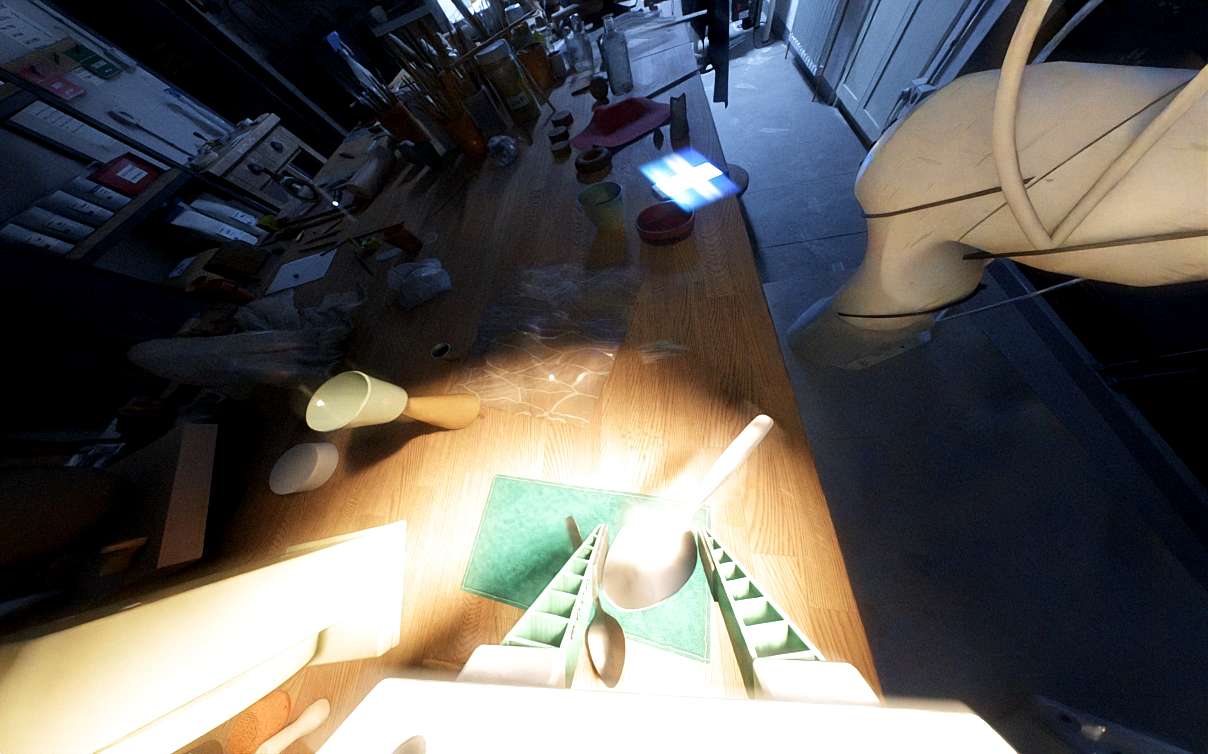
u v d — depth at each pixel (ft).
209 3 7.321
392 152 3.161
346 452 1.538
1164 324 2.353
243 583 0.844
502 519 1.153
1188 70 0.441
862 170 0.741
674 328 1.358
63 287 3.706
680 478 1.065
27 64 4.304
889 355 1.459
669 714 0.165
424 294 1.895
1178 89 0.430
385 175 3.087
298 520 1.422
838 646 0.781
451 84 2.229
